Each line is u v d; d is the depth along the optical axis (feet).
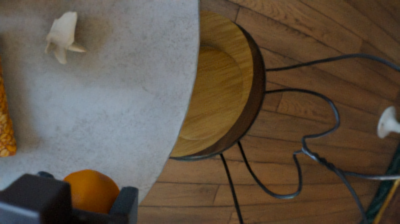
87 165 0.950
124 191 0.649
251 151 4.548
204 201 4.534
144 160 1.033
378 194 7.199
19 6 0.690
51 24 0.749
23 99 0.787
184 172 4.169
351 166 6.058
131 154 1.004
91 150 0.938
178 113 1.021
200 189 4.408
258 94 2.308
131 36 0.861
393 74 5.615
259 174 4.817
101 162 0.968
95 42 0.822
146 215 4.181
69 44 0.748
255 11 3.701
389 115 5.931
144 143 1.009
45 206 0.381
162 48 0.914
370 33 4.815
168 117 1.011
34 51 0.755
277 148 4.769
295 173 5.223
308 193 5.664
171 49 0.928
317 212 6.131
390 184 6.906
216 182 4.486
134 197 0.631
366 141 5.983
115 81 0.891
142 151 1.017
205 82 1.792
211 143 2.278
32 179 0.448
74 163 0.928
